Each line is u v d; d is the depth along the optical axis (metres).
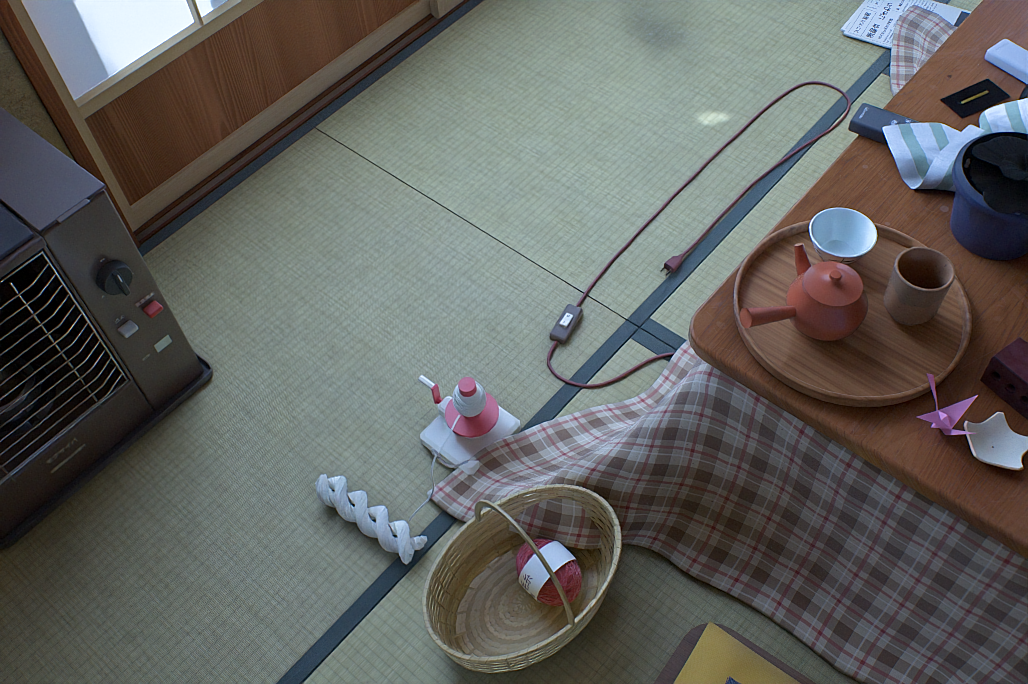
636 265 1.911
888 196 1.452
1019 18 1.664
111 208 1.470
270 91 2.137
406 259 1.954
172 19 1.876
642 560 1.564
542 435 1.672
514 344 1.820
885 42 2.229
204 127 2.048
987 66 1.601
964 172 1.342
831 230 1.383
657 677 1.458
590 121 2.151
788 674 1.437
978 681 1.352
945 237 1.401
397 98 2.231
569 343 1.814
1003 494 1.171
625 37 2.307
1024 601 1.220
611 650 1.485
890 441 1.220
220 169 2.126
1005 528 1.147
